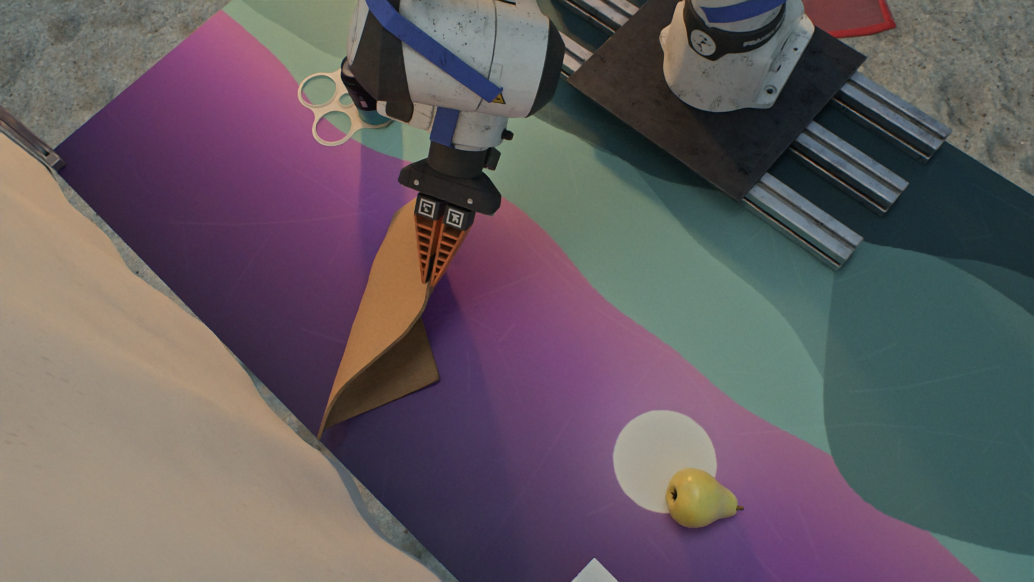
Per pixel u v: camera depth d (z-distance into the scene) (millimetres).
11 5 2309
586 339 961
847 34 2033
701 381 930
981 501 856
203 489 430
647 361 945
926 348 923
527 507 893
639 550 867
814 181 1015
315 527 591
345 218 1049
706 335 951
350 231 1041
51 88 2181
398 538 1660
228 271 1034
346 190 1065
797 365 928
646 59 1049
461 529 890
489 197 784
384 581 595
